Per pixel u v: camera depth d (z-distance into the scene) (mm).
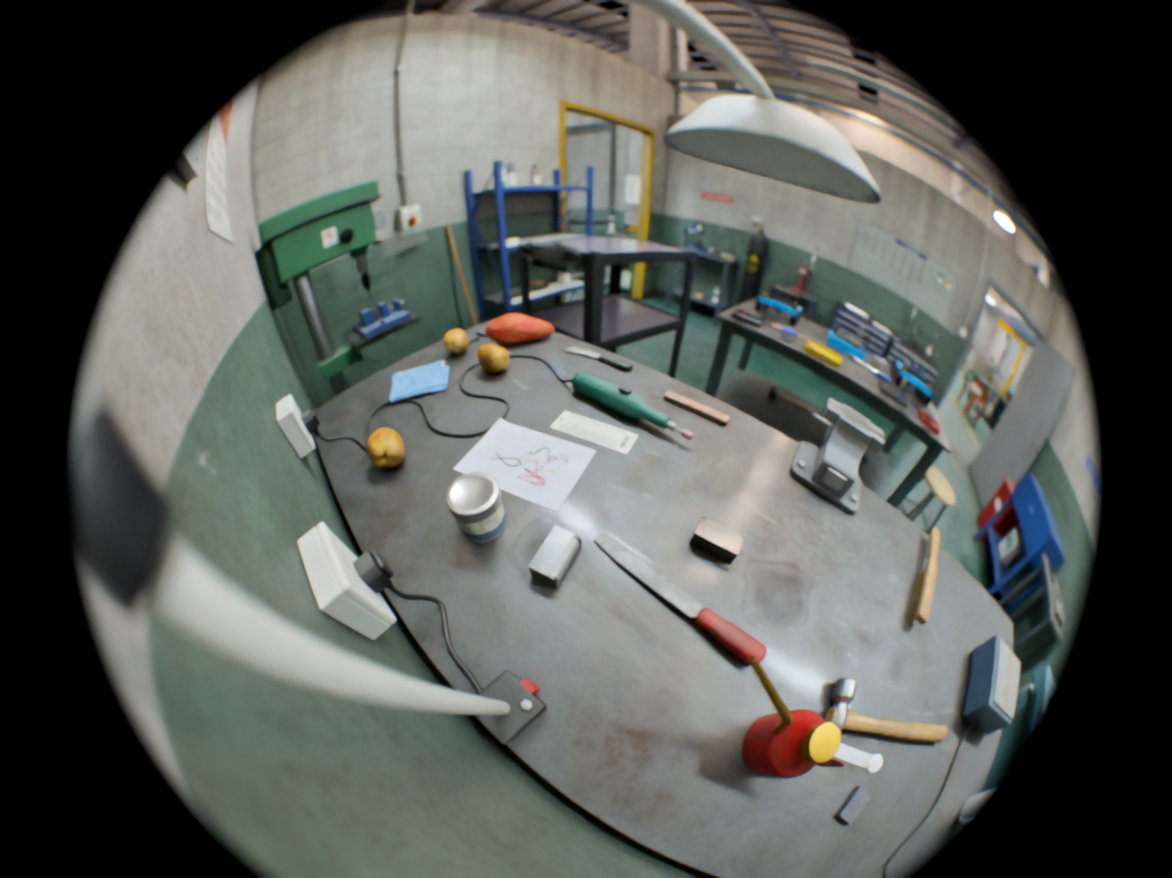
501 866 70
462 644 340
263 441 242
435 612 365
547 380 729
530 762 249
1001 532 975
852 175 87
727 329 1423
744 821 177
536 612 375
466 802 119
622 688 311
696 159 2280
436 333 2080
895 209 1188
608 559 427
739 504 490
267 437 263
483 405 663
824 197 1702
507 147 1436
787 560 416
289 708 69
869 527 447
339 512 503
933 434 848
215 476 109
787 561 415
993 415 2894
